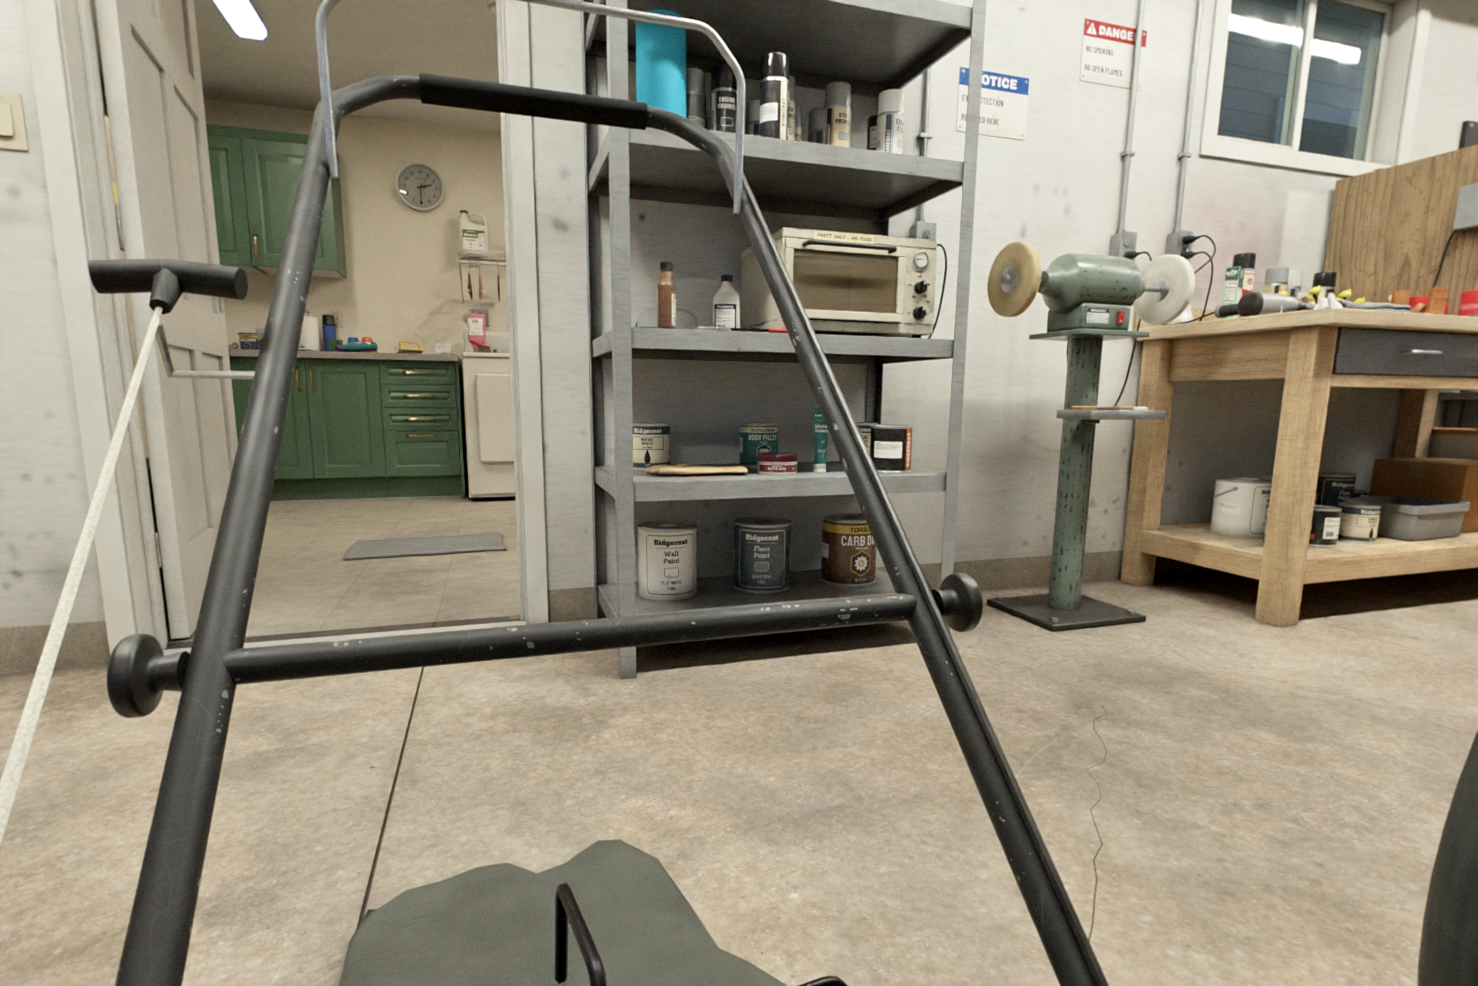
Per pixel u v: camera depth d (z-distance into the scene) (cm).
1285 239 272.5
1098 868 103.7
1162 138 248.7
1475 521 262.6
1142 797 122.4
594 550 207.5
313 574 270.0
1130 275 207.4
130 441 178.6
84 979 82.1
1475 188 230.9
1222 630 213.0
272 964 84.6
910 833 111.6
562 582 209.2
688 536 194.7
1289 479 211.9
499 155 505.1
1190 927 92.2
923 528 243.7
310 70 410.0
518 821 113.7
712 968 59.8
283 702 156.9
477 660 40.2
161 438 187.2
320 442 447.1
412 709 155.2
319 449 447.5
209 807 32.7
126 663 34.1
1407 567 230.3
